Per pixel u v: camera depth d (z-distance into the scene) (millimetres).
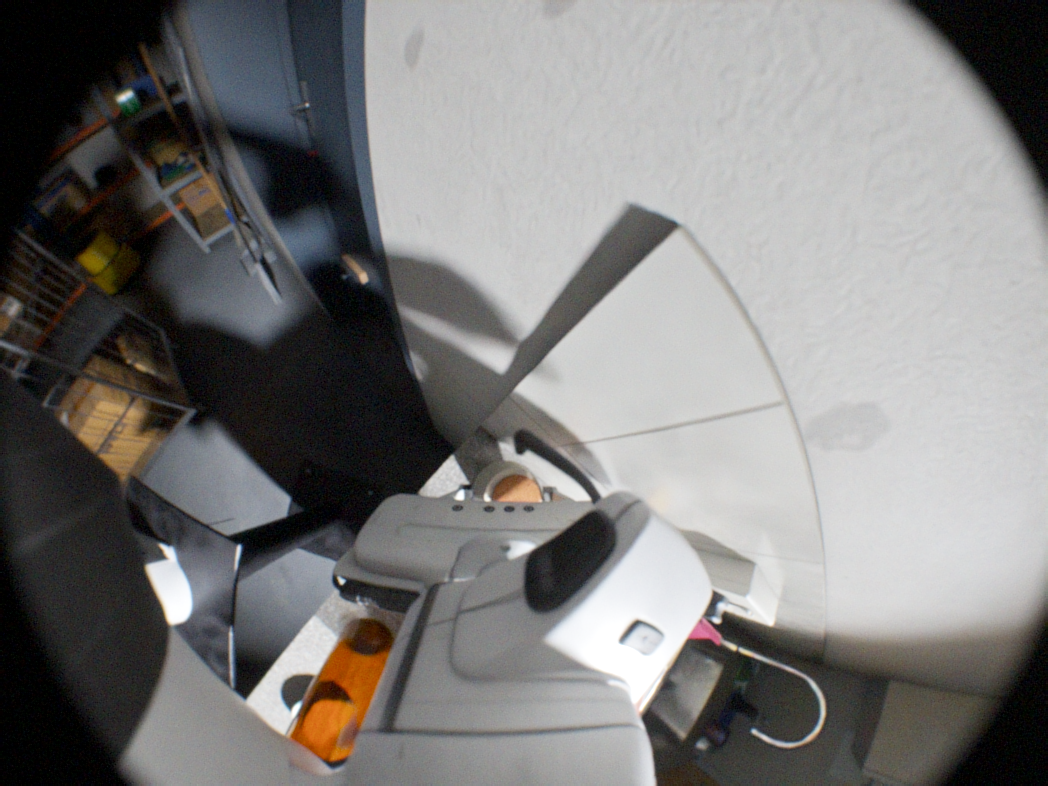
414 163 65
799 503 63
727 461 79
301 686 109
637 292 58
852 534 52
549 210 59
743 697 444
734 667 435
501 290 102
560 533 63
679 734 304
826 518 61
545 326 103
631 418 102
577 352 93
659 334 64
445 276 118
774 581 118
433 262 114
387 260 143
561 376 113
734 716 398
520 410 179
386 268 154
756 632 359
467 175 61
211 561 148
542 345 115
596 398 108
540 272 81
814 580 81
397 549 97
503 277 95
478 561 103
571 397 121
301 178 333
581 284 75
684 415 80
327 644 150
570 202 54
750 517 91
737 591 113
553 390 127
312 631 147
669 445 98
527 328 112
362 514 848
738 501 90
